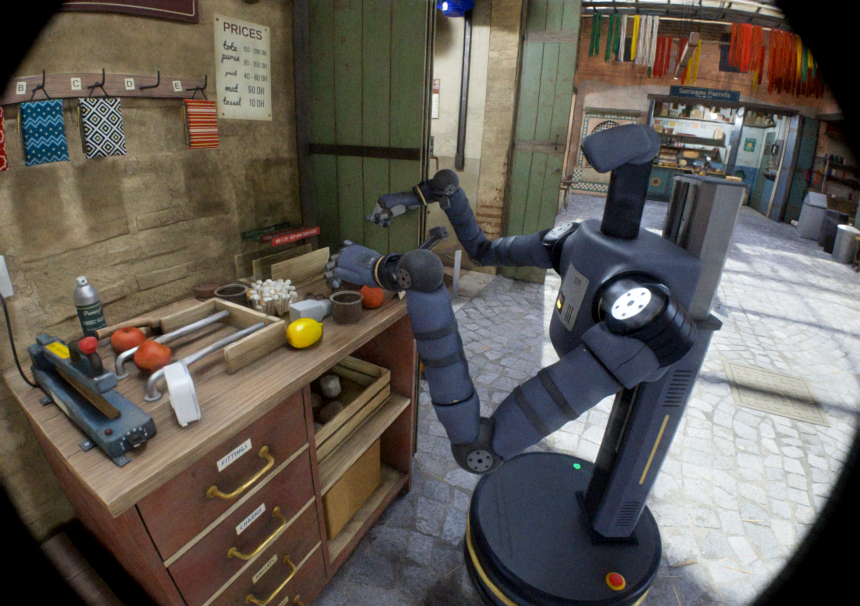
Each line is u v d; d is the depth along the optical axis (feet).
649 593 3.465
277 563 2.648
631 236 2.367
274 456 2.420
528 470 3.980
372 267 2.117
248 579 2.397
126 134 2.710
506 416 2.005
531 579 2.898
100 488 1.517
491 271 12.231
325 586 3.542
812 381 6.930
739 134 25.003
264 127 3.797
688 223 2.302
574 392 1.883
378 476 4.329
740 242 18.330
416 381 4.724
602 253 2.307
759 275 13.382
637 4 23.543
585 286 2.432
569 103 9.653
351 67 3.734
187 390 1.862
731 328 9.178
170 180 3.111
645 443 2.763
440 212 12.401
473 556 3.356
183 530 1.882
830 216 18.264
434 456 5.253
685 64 17.436
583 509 3.497
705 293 2.355
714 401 6.432
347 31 3.629
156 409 2.036
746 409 6.197
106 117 2.358
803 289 12.135
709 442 5.488
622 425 2.966
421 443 5.473
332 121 4.041
